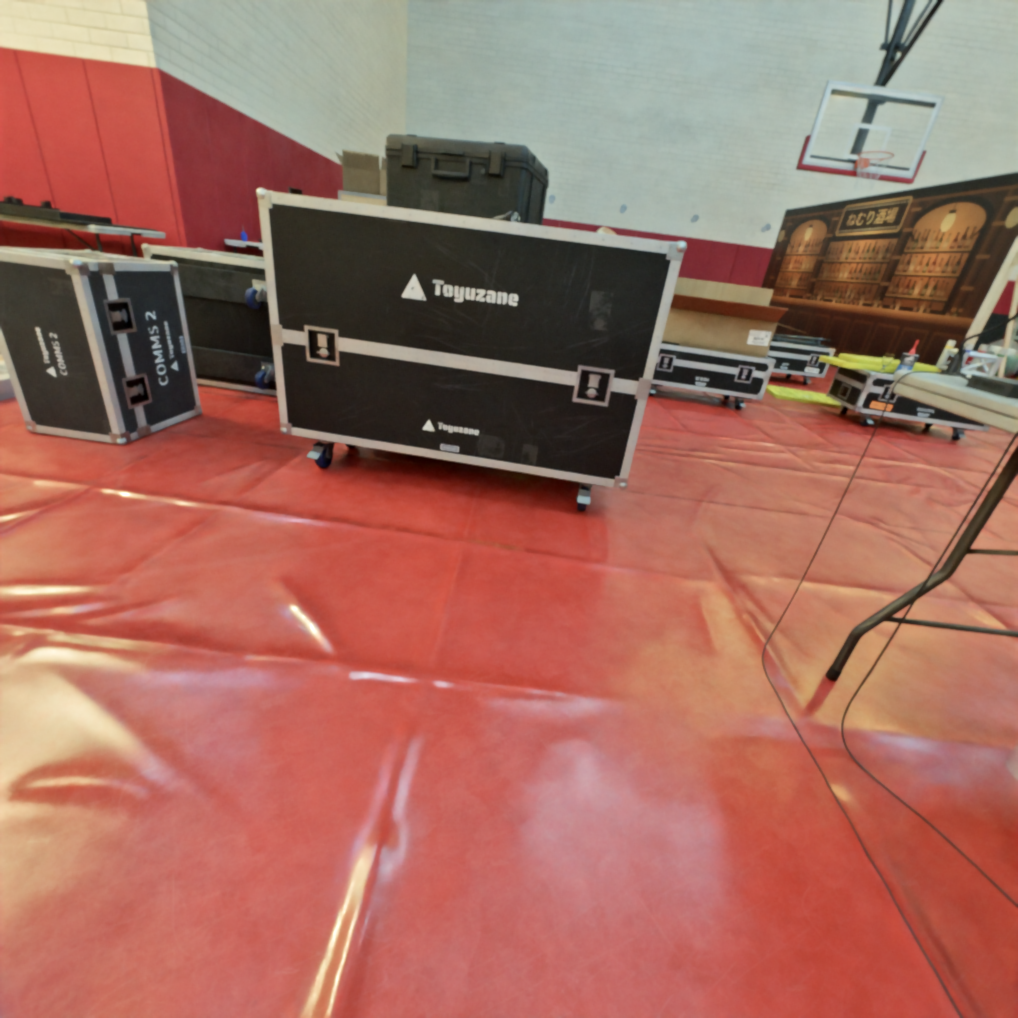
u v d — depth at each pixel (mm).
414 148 1975
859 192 10774
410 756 906
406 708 1000
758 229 11183
